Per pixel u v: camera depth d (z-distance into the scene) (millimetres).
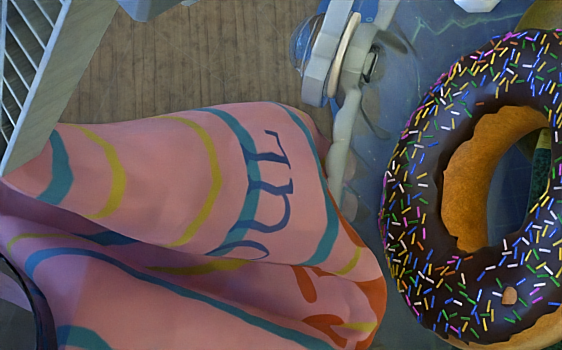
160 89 603
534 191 503
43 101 351
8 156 373
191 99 602
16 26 334
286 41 609
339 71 532
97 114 600
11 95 359
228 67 606
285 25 611
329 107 601
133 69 606
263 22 611
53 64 332
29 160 388
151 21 612
